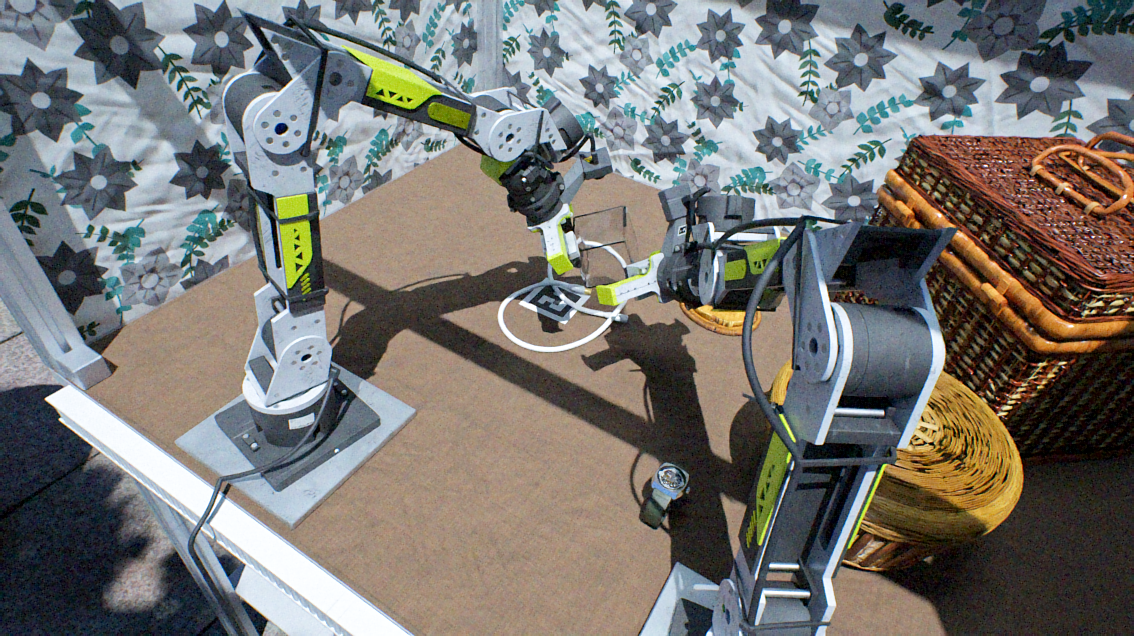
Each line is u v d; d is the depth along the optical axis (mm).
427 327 969
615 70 1257
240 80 553
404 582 669
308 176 591
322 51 531
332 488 737
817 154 1138
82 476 1740
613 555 710
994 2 902
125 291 905
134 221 877
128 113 816
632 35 1201
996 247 745
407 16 1153
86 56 753
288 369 696
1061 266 666
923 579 717
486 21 1319
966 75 963
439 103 630
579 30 1253
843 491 469
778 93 1118
